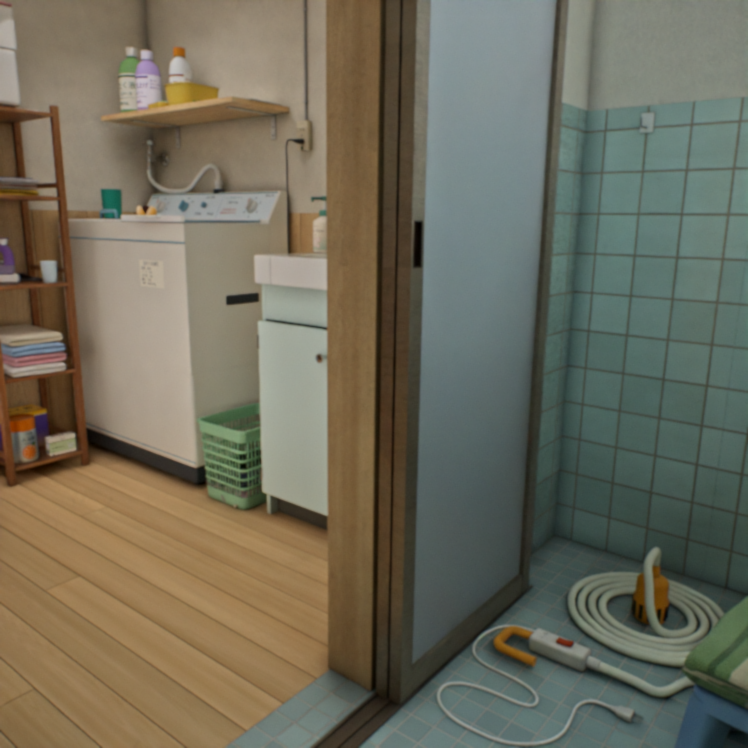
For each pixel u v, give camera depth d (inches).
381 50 40.96
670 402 66.17
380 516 47.14
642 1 61.76
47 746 45.08
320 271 68.16
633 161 64.56
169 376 87.20
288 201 93.49
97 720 47.47
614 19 63.50
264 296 75.34
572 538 75.19
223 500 83.65
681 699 50.35
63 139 98.68
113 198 97.86
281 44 89.51
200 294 83.58
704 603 61.91
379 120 41.77
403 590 47.10
